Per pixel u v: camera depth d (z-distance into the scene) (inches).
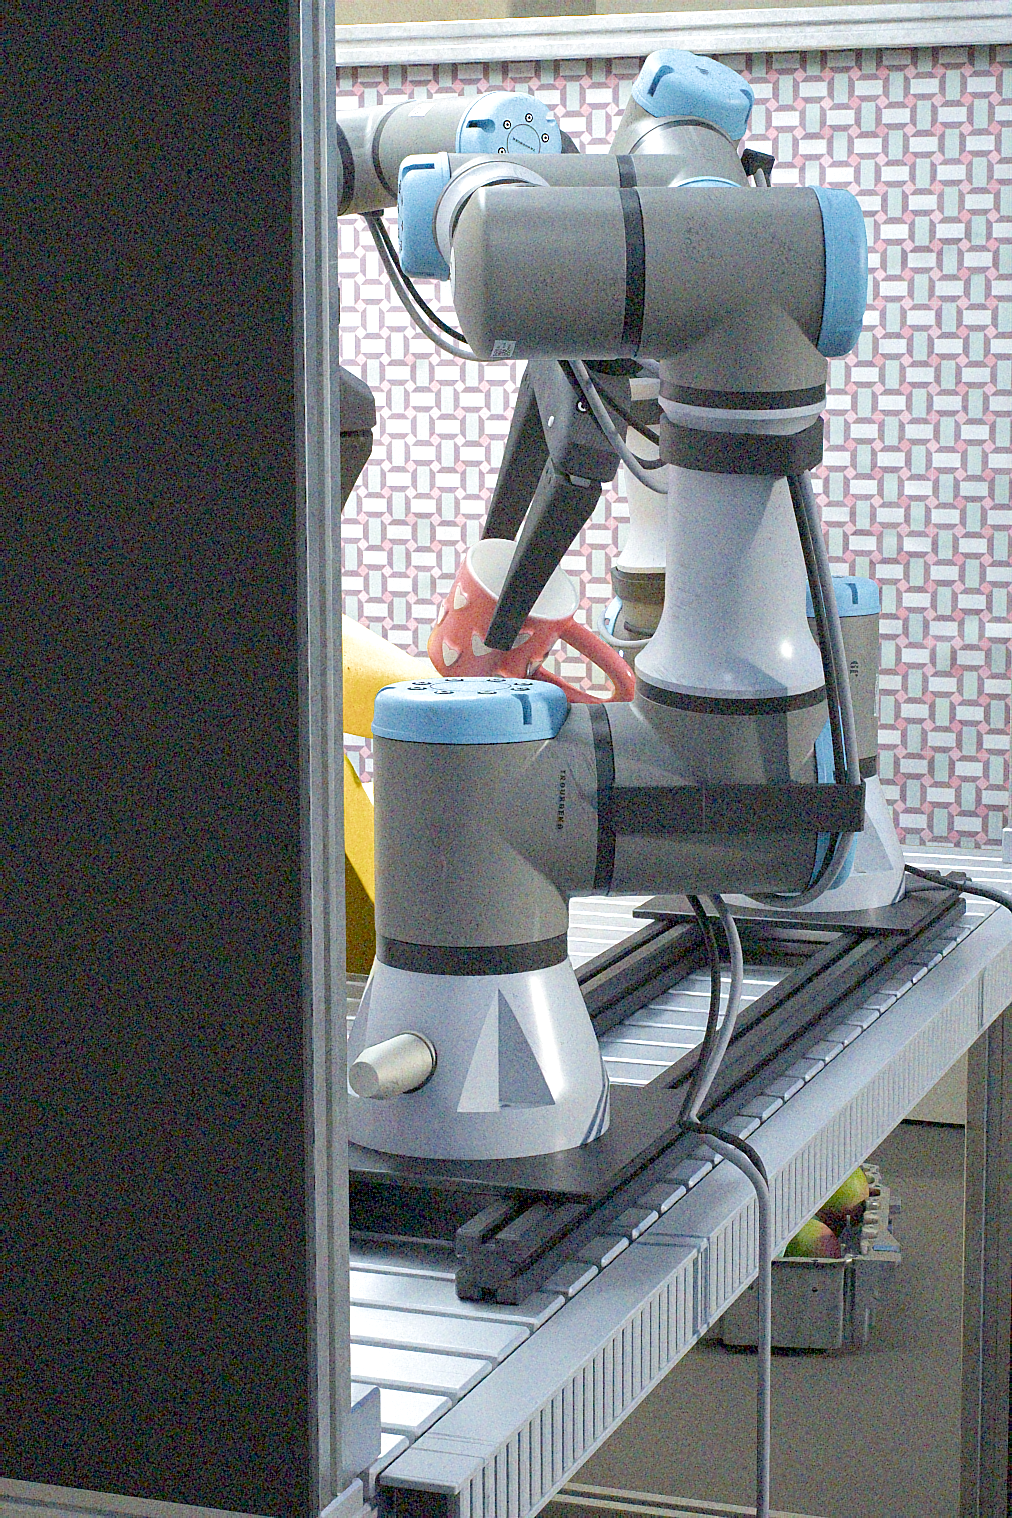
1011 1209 91.42
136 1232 41.13
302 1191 40.16
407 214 58.84
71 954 40.90
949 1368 137.03
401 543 97.71
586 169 59.32
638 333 51.41
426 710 53.05
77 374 39.69
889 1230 147.24
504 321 50.95
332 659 40.09
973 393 90.61
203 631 39.55
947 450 91.11
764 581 52.90
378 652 77.78
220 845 39.89
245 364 38.83
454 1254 52.52
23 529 40.28
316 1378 40.75
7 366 40.03
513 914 53.54
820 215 51.35
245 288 38.69
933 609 91.92
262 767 39.52
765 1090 63.59
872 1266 137.08
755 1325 138.27
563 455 63.89
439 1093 53.22
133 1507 42.20
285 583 39.05
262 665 39.32
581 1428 47.71
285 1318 40.51
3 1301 42.03
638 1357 50.37
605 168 59.37
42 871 40.88
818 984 68.20
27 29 39.27
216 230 38.72
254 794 39.61
